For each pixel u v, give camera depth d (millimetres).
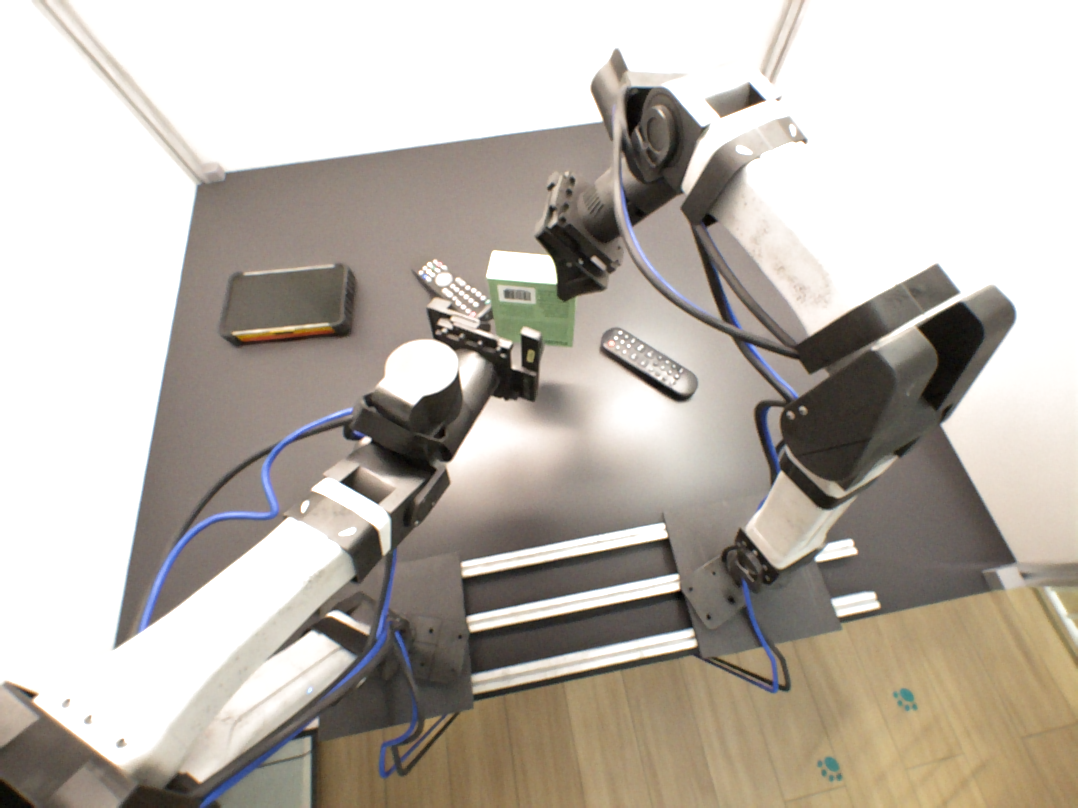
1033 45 526
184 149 896
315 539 308
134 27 731
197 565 658
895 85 707
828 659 1344
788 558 458
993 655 1344
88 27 719
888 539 662
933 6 630
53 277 623
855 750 1257
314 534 311
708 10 860
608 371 775
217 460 720
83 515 608
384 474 364
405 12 777
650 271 325
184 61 783
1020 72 543
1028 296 576
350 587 619
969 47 594
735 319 384
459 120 964
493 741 1273
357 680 336
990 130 586
